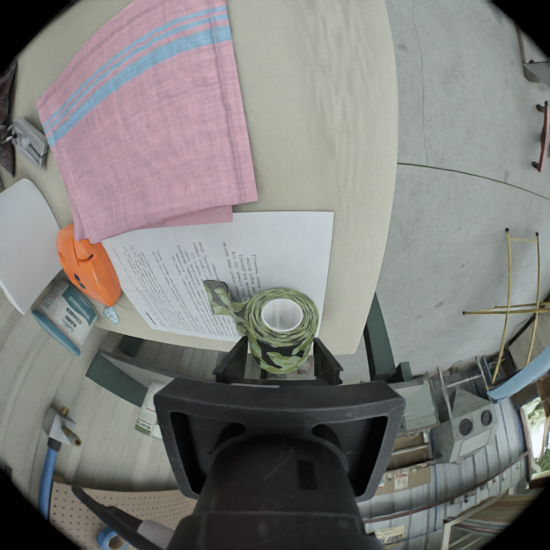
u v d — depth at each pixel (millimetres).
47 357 214
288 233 134
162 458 461
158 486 375
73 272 146
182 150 94
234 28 52
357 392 69
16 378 116
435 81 461
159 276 177
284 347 126
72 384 260
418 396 2102
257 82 75
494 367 2110
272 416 59
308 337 132
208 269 163
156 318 232
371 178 104
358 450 69
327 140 94
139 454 375
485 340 1767
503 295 1219
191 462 64
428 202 872
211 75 68
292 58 65
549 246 749
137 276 181
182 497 395
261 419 59
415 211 921
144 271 175
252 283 169
